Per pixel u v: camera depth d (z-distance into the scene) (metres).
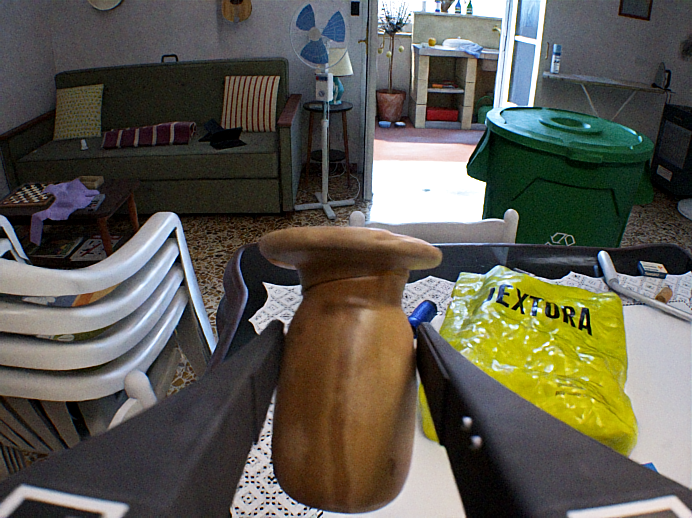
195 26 3.089
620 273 0.868
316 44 2.492
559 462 0.068
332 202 3.066
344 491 0.131
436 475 0.484
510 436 0.078
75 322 0.597
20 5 2.603
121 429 0.076
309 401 0.137
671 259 0.921
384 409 0.137
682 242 2.732
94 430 0.806
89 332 0.906
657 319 0.730
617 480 0.061
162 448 0.072
